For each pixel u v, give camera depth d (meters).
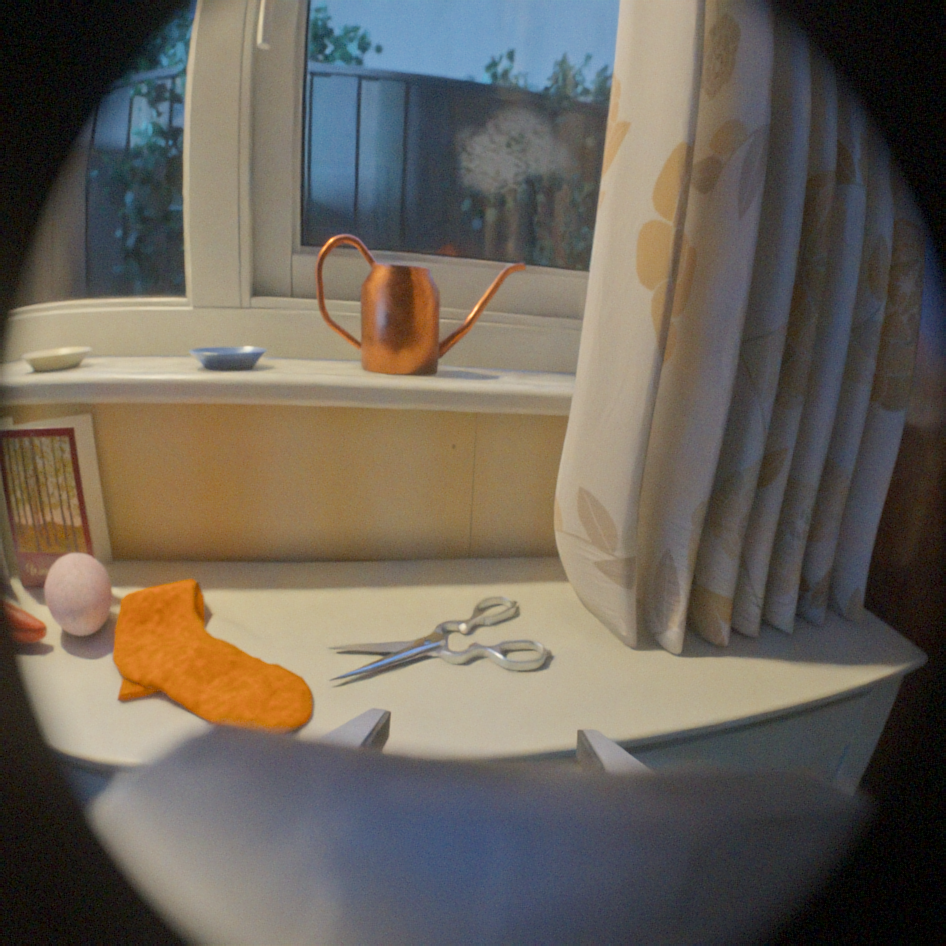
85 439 0.415
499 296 0.623
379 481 0.500
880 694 0.398
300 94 0.521
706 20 0.333
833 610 0.472
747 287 0.318
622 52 0.322
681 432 0.393
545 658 0.385
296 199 0.552
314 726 0.299
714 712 0.333
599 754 0.132
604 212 0.354
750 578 0.418
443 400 0.454
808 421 0.399
